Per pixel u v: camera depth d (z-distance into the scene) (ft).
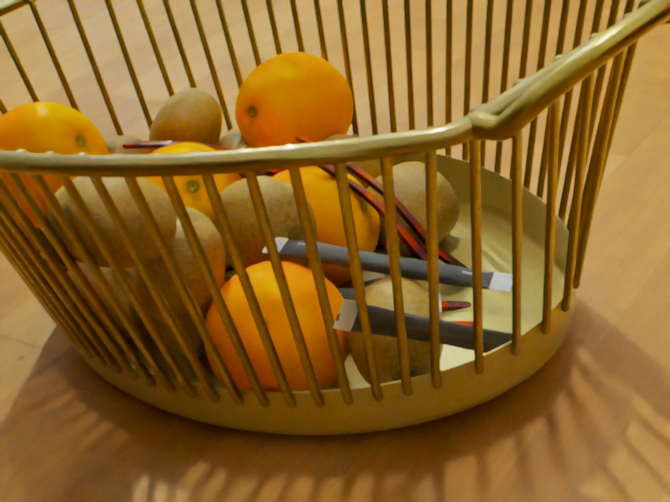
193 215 1.501
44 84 2.906
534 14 3.030
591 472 1.464
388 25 1.968
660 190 2.107
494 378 1.510
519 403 1.594
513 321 1.457
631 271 1.871
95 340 1.523
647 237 1.962
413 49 2.855
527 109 1.064
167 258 1.260
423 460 1.505
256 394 1.448
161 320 1.502
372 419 1.484
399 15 3.108
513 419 1.565
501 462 1.492
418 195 1.826
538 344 1.544
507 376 1.524
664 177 2.151
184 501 1.463
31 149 1.617
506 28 1.788
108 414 1.634
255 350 1.437
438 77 2.672
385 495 1.452
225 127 2.516
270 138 1.910
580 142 1.393
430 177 1.166
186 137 1.920
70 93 1.959
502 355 1.496
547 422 1.555
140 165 1.105
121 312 1.393
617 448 1.500
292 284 1.465
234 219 1.556
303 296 1.462
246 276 1.267
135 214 1.334
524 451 1.507
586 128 1.379
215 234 1.493
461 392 1.493
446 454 1.512
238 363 1.448
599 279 1.856
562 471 1.469
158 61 2.065
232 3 3.363
